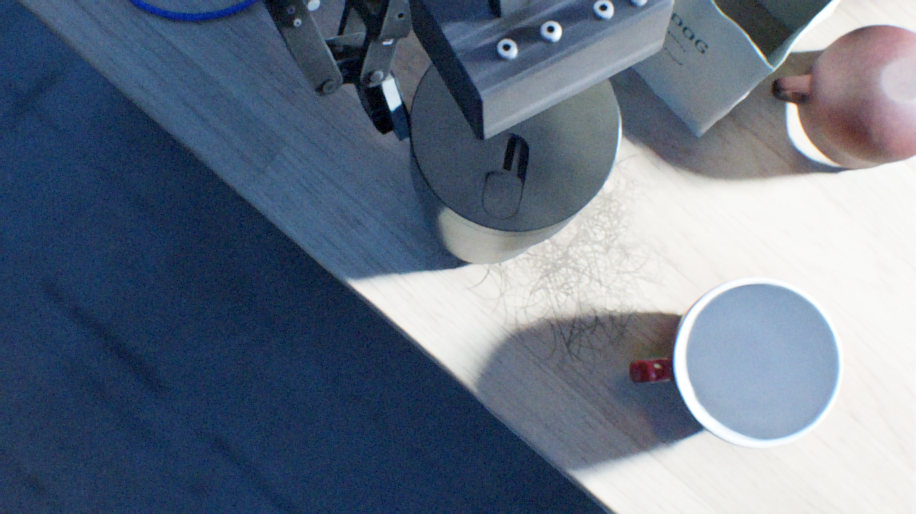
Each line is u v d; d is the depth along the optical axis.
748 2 0.723
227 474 1.534
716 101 0.648
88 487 1.531
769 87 0.717
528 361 0.697
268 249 1.567
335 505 1.530
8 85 1.591
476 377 0.696
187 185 1.576
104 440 1.538
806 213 0.708
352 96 0.715
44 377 1.547
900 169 0.712
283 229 0.707
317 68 0.457
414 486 1.534
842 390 0.696
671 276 0.703
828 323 0.648
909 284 0.704
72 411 1.542
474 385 0.695
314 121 0.713
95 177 1.577
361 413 1.544
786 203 0.709
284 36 0.440
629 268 0.704
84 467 1.534
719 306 0.682
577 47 0.364
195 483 1.532
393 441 1.540
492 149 0.488
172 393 1.545
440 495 1.532
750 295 0.675
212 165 0.710
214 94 0.714
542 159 0.487
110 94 1.590
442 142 0.487
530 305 0.701
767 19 0.722
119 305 1.558
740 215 0.708
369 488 1.533
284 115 0.713
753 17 0.722
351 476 1.535
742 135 0.713
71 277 1.562
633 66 0.716
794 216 0.708
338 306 1.559
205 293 1.560
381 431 1.541
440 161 0.486
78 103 1.588
